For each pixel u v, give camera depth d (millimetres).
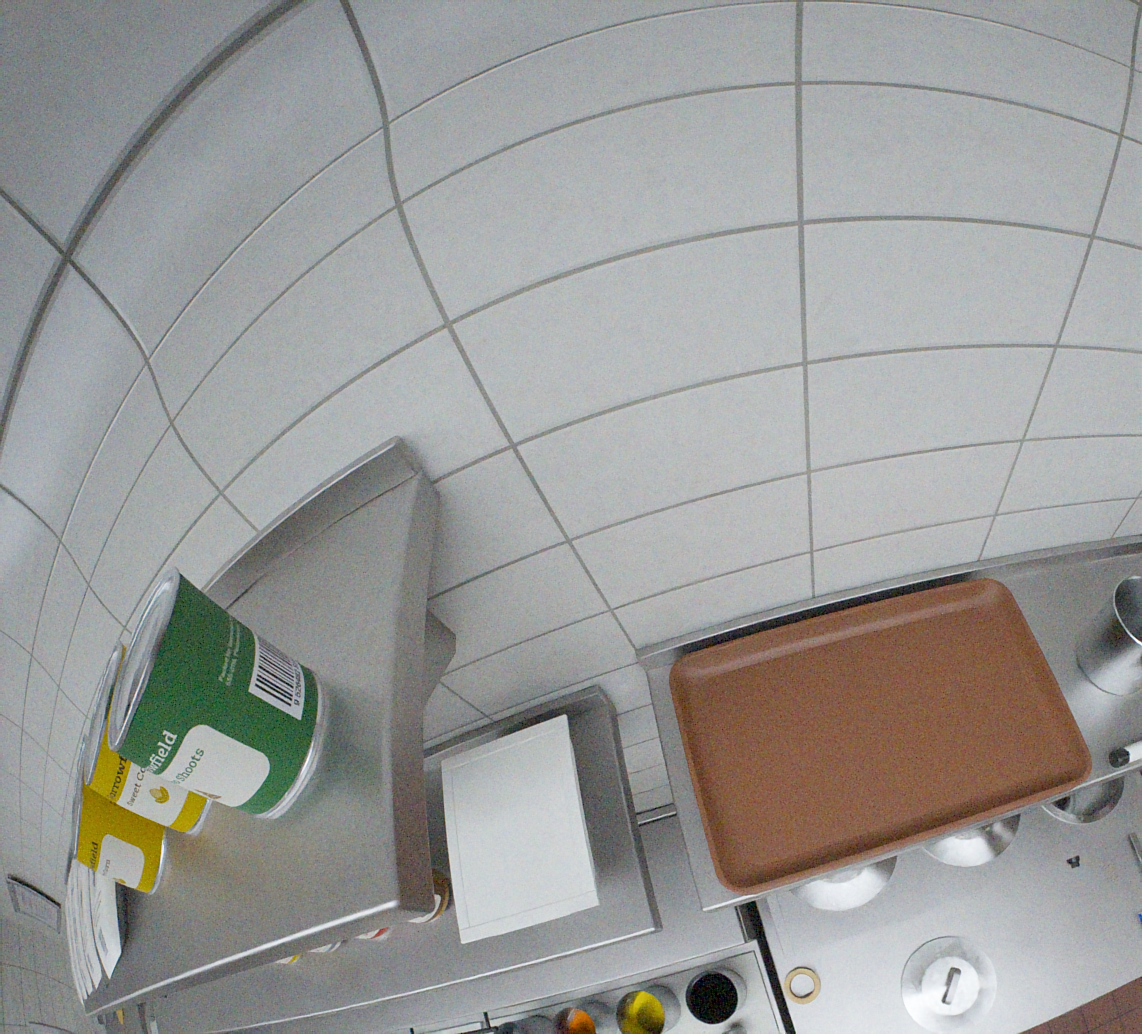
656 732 731
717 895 491
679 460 335
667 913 968
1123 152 131
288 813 182
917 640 546
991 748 514
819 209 185
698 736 508
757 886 456
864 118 126
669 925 962
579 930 517
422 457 243
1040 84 82
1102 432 407
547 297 188
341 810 183
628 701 627
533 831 472
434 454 246
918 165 162
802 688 529
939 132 137
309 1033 852
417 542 238
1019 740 517
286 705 169
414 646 226
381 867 177
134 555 104
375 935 487
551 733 499
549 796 481
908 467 408
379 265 110
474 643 425
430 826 544
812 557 489
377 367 170
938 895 868
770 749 511
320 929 169
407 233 102
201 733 121
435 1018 891
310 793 185
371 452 211
